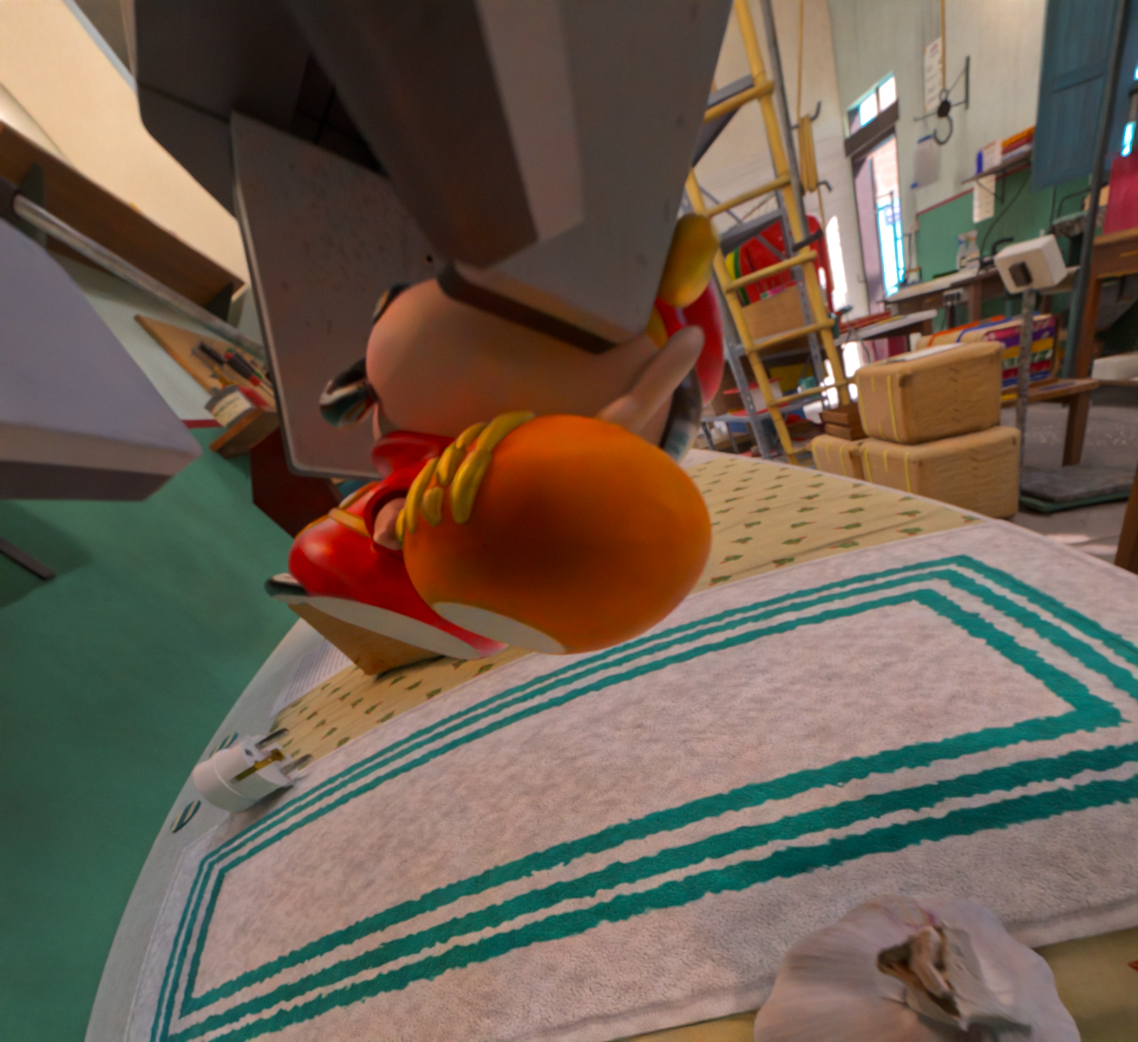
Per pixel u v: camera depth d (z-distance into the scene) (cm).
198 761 46.1
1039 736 11.4
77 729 33.9
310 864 23.9
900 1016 7.4
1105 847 10.0
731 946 13.5
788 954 9.3
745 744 15.4
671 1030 13.6
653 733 17.3
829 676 15.0
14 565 25.7
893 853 12.4
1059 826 10.6
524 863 17.5
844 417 100.8
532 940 16.2
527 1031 15.2
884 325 85.6
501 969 16.3
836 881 12.8
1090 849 10.2
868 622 15.2
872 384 77.2
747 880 13.8
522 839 17.9
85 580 32.5
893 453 96.8
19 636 27.7
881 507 18.0
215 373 37.8
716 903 14.0
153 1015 26.8
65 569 30.3
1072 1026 7.0
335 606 5.6
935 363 62.0
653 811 16.0
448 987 17.0
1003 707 12.0
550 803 18.0
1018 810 11.2
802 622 16.5
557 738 19.4
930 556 15.1
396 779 23.4
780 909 13.2
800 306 85.5
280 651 56.3
